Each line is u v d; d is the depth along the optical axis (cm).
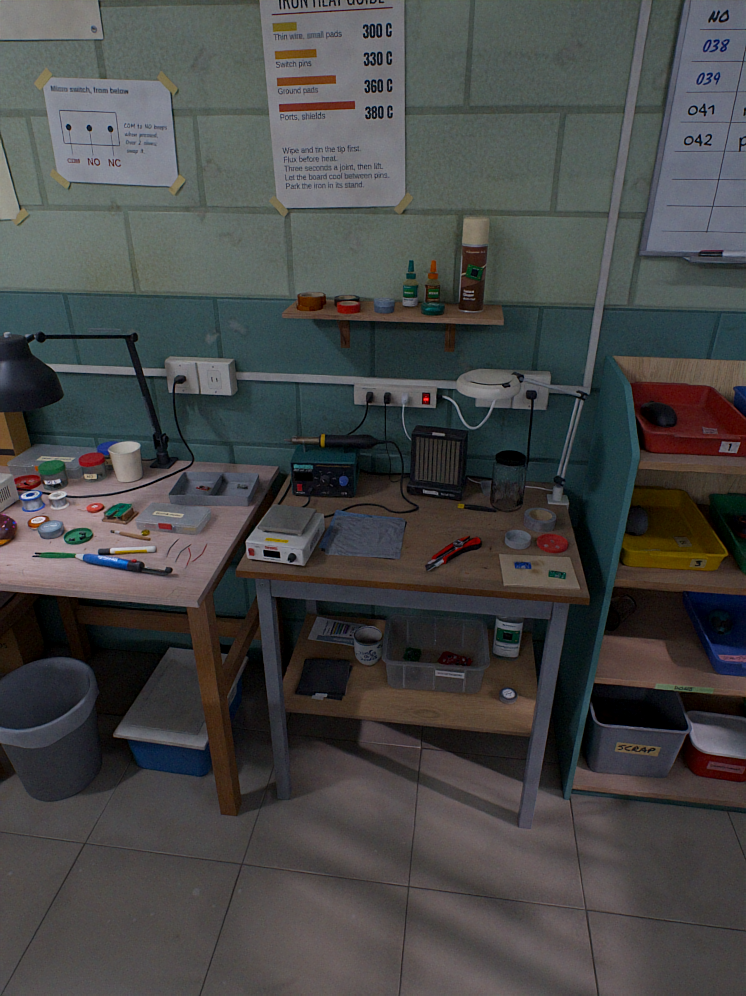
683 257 144.9
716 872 157.5
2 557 142.2
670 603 179.8
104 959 140.7
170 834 166.2
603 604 145.2
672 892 153.3
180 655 202.0
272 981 137.0
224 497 160.8
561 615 135.9
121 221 159.5
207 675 148.4
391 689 169.3
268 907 150.3
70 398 183.7
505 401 162.6
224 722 155.9
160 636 220.7
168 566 139.2
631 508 162.2
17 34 143.4
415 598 139.4
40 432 190.3
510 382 134.8
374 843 164.1
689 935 144.9
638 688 196.9
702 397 154.3
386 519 155.9
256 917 148.3
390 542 146.9
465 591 132.7
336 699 166.0
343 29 135.3
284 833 166.4
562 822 169.1
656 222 143.2
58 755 166.8
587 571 163.2
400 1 131.9
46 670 181.2
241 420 179.8
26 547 145.8
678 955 141.4
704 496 170.4
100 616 211.6
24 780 171.1
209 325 168.7
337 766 184.4
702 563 143.1
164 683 191.2
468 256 144.0
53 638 227.9
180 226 158.2
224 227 156.9
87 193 157.6
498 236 149.7
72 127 150.7
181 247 160.4
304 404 175.1
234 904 150.9
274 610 147.6
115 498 165.9
